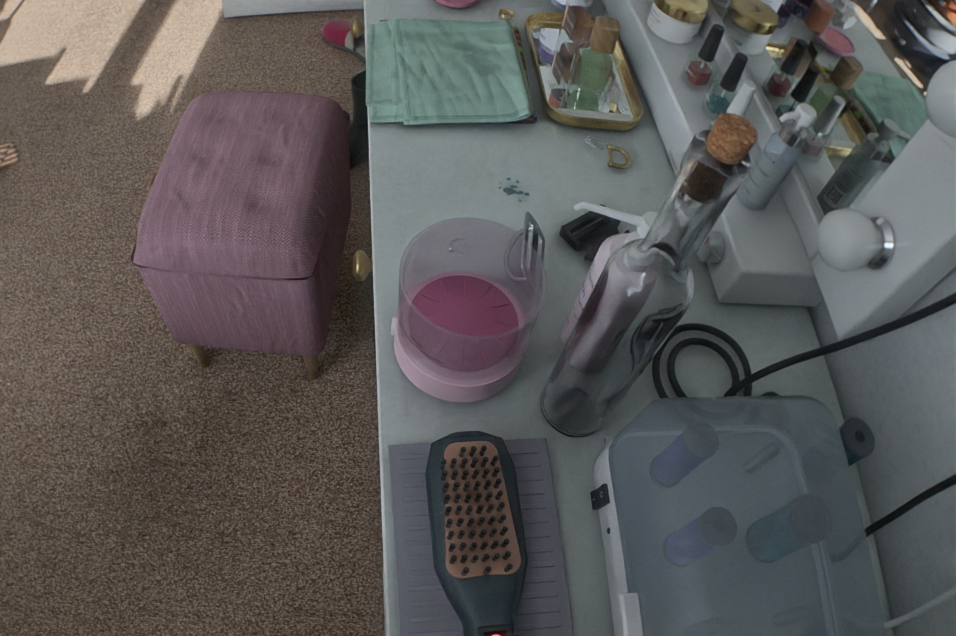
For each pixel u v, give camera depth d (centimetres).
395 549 47.3
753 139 25.3
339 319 144.0
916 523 45.8
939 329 42.7
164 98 173.8
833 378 57.2
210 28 188.0
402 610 45.6
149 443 131.8
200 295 108.8
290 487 128.8
